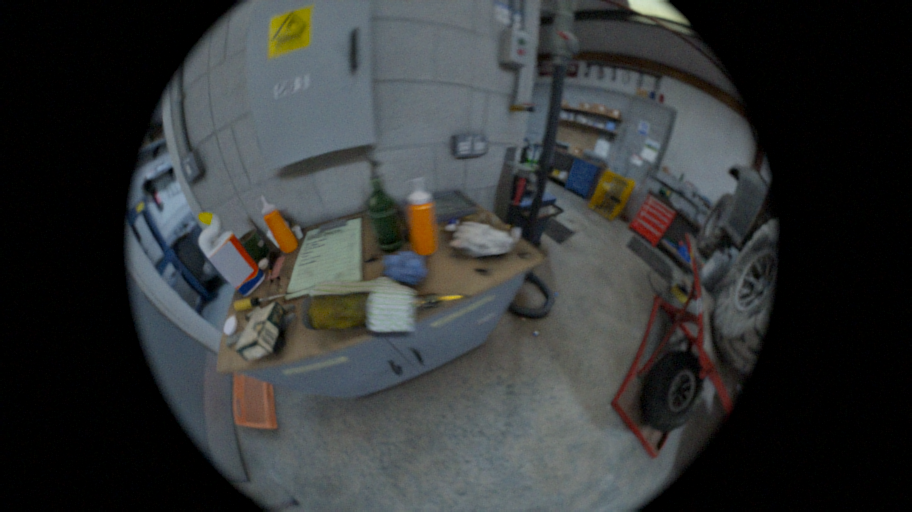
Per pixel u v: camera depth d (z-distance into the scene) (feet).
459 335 1.992
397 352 1.439
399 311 0.838
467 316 1.628
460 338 2.128
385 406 2.335
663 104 3.535
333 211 1.791
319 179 1.493
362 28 0.584
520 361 3.117
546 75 10.032
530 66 1.576
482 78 1.538
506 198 3.147
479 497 0.960
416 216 1.157
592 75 6.882
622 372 2.452
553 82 1.673
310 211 1.633
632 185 7.200
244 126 0.702
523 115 2.116
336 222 1.698
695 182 3.802
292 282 1.080
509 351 3.307
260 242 1.192
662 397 1.116
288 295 0.984
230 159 0.763
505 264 1.379
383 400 2.420
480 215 1.968
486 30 1.083
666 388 1.177
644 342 2.752
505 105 1.903
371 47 0.891
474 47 1.224
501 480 1.228
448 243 1.559
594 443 1.384
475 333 2.351
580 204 9.725
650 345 2.730
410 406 2.397
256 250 1.143
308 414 1.805
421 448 1.779
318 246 1.430
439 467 1.498
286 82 0.596
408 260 1.159
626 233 7.410
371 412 2.196
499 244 1.368
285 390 2.004
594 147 9.418
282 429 1.287
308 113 0.861
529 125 13.790
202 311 2.253
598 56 5.380
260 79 0.439
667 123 3.960
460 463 1.570
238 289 0.809
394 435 1.919
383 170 1.811
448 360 3.000
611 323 3.567
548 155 2.443
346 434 1.736
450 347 2.237
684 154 3.925
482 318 1.957
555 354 3.160
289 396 1.940
